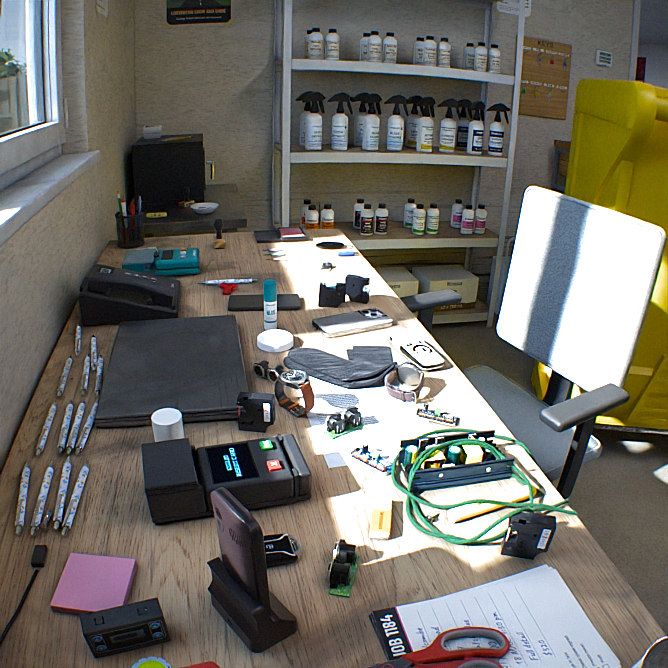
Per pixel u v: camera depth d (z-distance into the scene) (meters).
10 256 0.811
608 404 0.992
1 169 0.882
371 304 1.209
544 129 2.839
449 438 0.725
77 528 0.587
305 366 0.949
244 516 0.416
